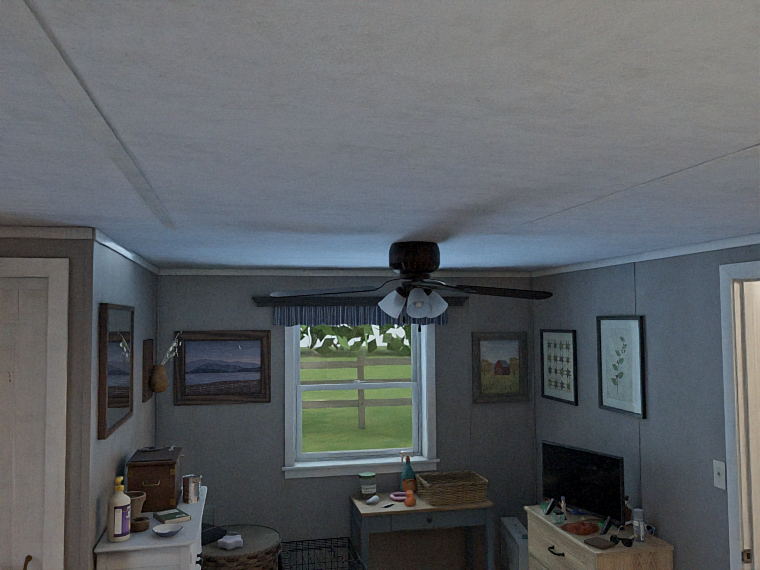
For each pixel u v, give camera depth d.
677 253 3.073
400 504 4.026
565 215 2.120
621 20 0.732
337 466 4.239
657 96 0.985
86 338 2.282
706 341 2.896
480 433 4.486
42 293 2.311
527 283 4.620
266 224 2.268
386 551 4.307
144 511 2.745
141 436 3.480
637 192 1.739
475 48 0.805
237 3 0.686
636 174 1.521
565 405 4.145
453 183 1.606
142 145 1.237
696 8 0.705
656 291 3.245
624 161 1.393
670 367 3.137
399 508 3.941
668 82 0.927
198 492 2.895
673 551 3.109
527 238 2.721
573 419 4.045
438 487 3.998
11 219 2.114
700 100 1.005
